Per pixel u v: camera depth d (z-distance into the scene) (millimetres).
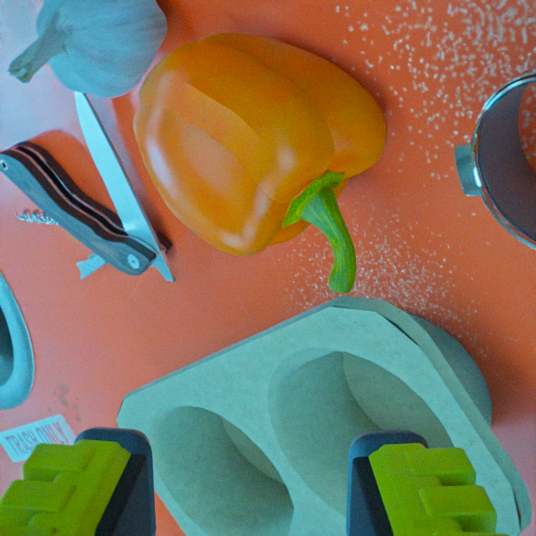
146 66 387
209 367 413
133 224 460
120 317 526
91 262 491
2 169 492
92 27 367
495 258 352
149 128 331
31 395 639
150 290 496
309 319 358
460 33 317
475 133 293
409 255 376
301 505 420
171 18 394
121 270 470
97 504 142
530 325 356
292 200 324
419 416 412
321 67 332
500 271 353
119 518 141
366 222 382
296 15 354
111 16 367
